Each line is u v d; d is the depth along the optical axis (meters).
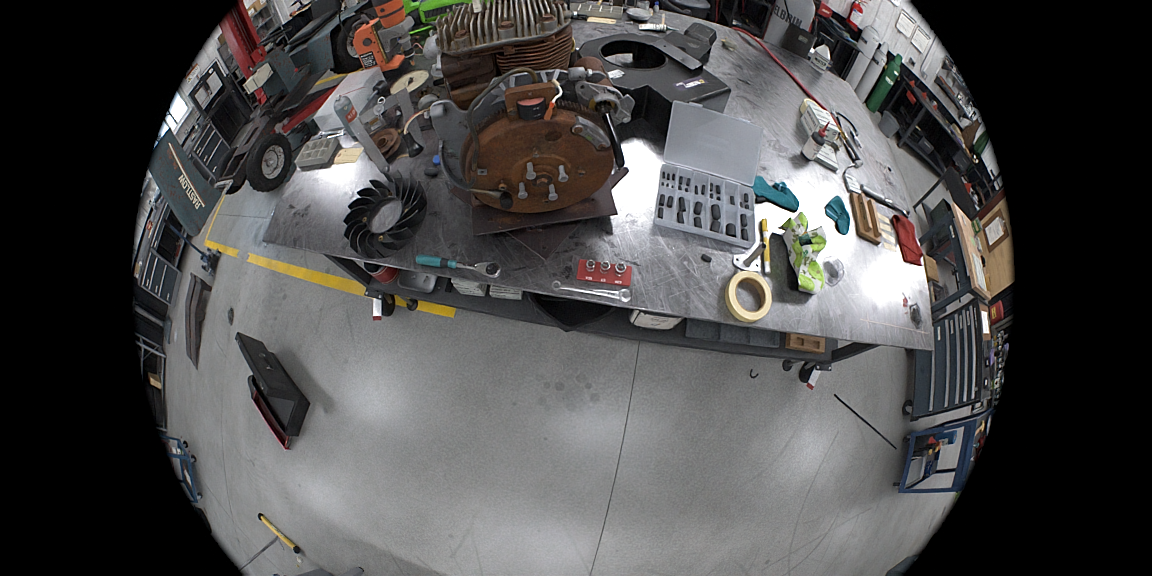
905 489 0.911
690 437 1.421
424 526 1.246
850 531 1.056
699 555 1.179
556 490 1.347
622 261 0.742
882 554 0.833
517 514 1.300
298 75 1.448
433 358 1.562
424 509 1.284
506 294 1.318
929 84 1.401
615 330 1.309
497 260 0.746
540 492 1.343
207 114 1.698
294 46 1.412
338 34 1.443
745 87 0.989
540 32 0.399
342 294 1.679
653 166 0.834
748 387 1.491
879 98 2.186
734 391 1.488
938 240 1.601
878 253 0.753
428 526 1.248
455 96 0.497
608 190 0.759
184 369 1.377
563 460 1.399
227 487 1.045
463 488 1.340
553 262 0.743
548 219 0.734
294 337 1.581
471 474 1.368
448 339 1.595
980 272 0.708
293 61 1.448
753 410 1.449
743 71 1.033
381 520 1.233
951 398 0.776
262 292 1.688
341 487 1.279
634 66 1.001
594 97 0.502
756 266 0.737
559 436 1.439
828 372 1.487
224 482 1.055
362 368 1.534
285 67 1.260
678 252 0.749
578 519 1.292
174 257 1.674
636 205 0.791
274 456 1.281
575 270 0.736
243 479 1.138
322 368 1.523
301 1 1.875
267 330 1.590
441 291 1.369
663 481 1.350
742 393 1.482
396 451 1.389
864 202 0.763
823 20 1.702
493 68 0.463
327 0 1.276
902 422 1.290
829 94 1.051
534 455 1.408
